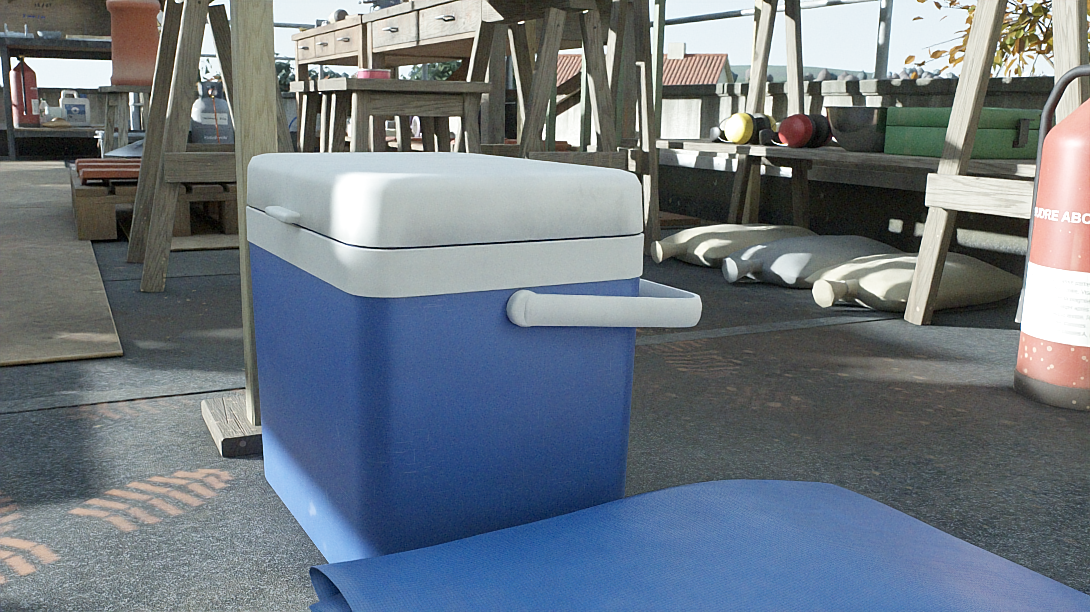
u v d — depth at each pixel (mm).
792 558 609
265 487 989
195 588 778
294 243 806
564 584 586
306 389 824
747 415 1260
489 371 734
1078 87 1514
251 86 1038
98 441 1112
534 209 726
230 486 989
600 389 790
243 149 1047
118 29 3858
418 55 5091
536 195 726
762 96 3039
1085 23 1516
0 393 1285
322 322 761
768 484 767
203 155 1962
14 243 2583
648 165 2634
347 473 745
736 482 765
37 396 1275
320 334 770
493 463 752
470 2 3646
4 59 6203
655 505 705
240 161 1055
